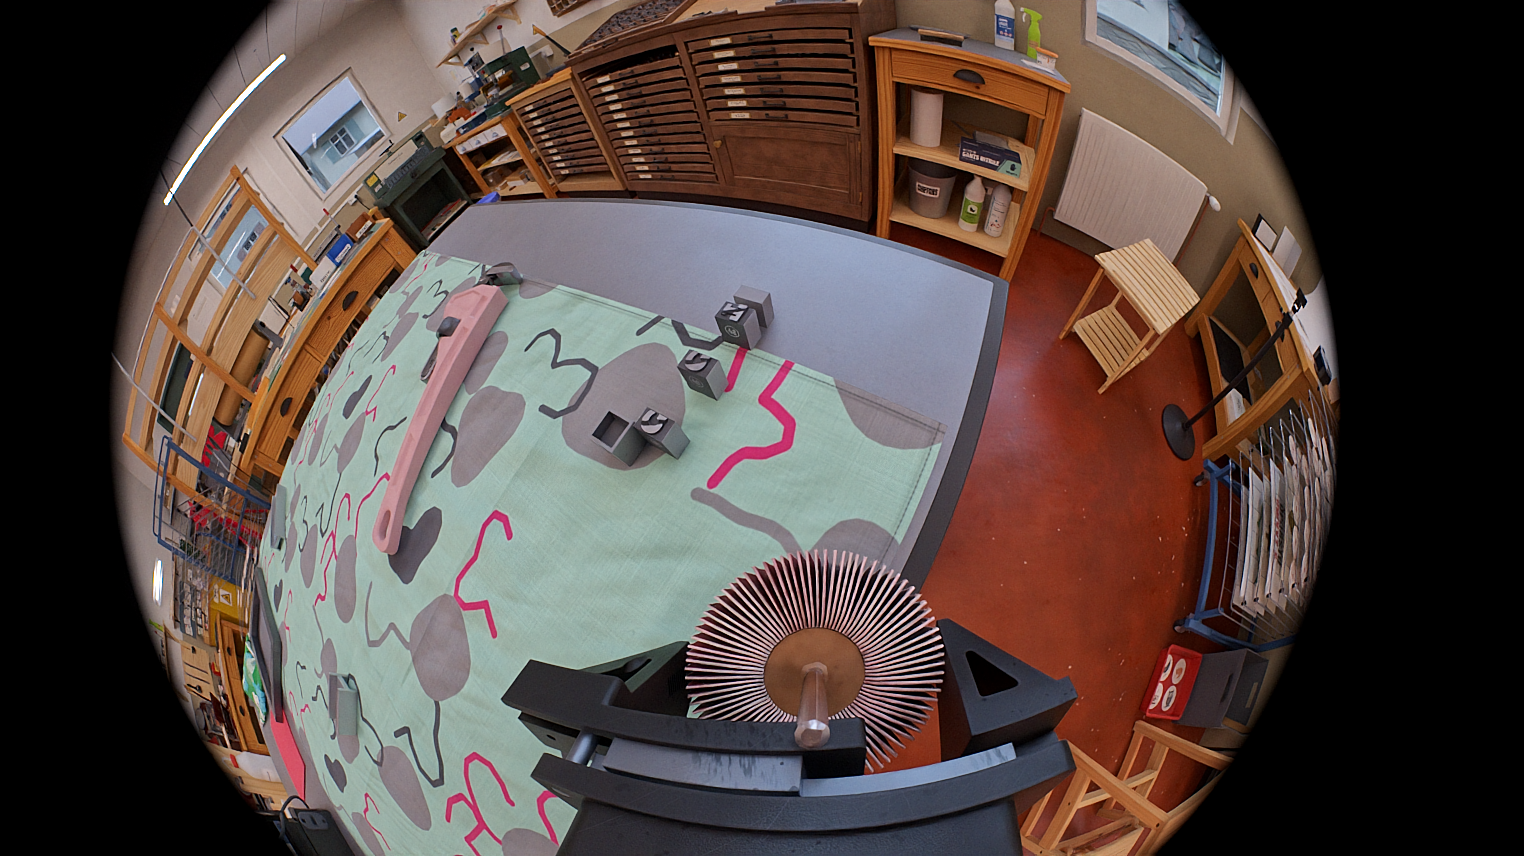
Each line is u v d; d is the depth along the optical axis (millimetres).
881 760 645
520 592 166
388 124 2047
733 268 238
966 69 629
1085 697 514
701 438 184
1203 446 629
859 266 215
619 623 150
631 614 151
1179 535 579
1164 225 671
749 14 772
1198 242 567
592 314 249
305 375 899
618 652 143
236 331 703
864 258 218
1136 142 534
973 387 165
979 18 628
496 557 178
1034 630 689
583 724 61
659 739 56
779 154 1331
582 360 230
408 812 90
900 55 713
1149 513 674
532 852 86
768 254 238
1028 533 821
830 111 1116
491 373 251
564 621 155
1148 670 433
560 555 171
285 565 238
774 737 54
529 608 161
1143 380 861
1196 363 764
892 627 94
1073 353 1009
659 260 262
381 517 194
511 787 111
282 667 163
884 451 160
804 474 164
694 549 159
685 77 1152
